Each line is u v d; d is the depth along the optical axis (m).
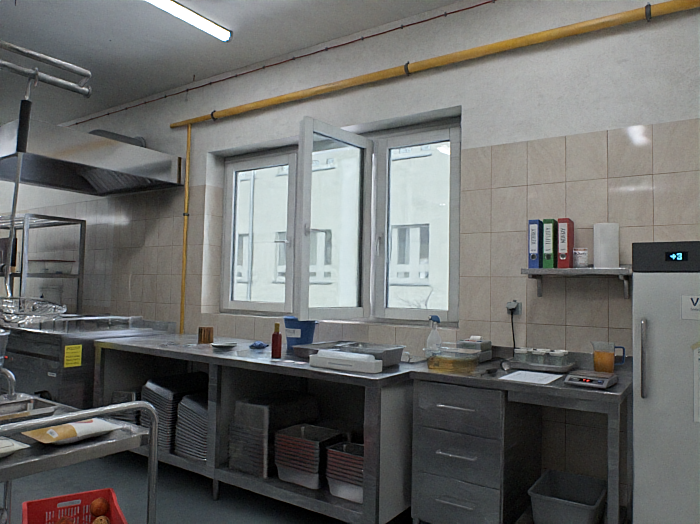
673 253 2.084
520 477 2.554
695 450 2.008
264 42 3.990
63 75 4.692
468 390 2.430
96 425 1.440
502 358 3.025
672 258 2.085
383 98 3.644
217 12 3.558
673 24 2.678
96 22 3.718
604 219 2.812
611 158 2.808
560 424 2.880
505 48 3.098
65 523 2.506
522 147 3.081
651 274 2.125
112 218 5.412
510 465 2.427
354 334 3.668
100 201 5.555
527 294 3.019
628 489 2.599
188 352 3.236
